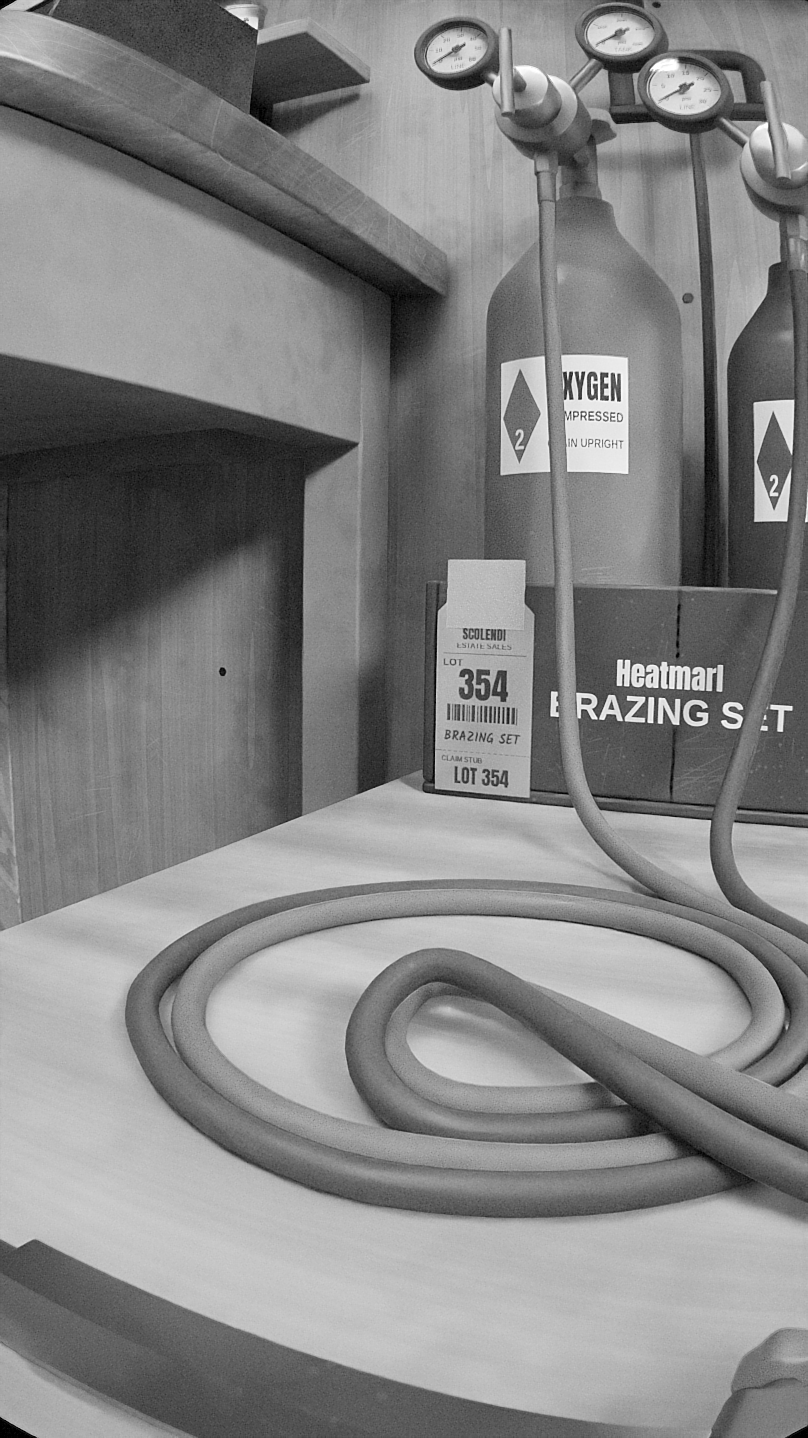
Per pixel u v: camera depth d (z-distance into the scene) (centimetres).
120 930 36.0
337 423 70.3
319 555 76.2
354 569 75.1
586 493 57.6
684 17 65.4
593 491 57.5
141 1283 16.1
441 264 75.5
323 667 77.0
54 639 98.1
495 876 44.4
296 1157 19.8
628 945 35.4
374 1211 19.2
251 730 89.1
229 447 81.0
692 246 68.9
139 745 94.7
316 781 78.3
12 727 101.9
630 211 70.5
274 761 88.5
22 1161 19.9
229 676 89.5
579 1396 13.1
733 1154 18.5
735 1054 24.3
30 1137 21.0
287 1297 16.1
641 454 57.7
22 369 44.5
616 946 35.4
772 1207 18.5
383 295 75.4
